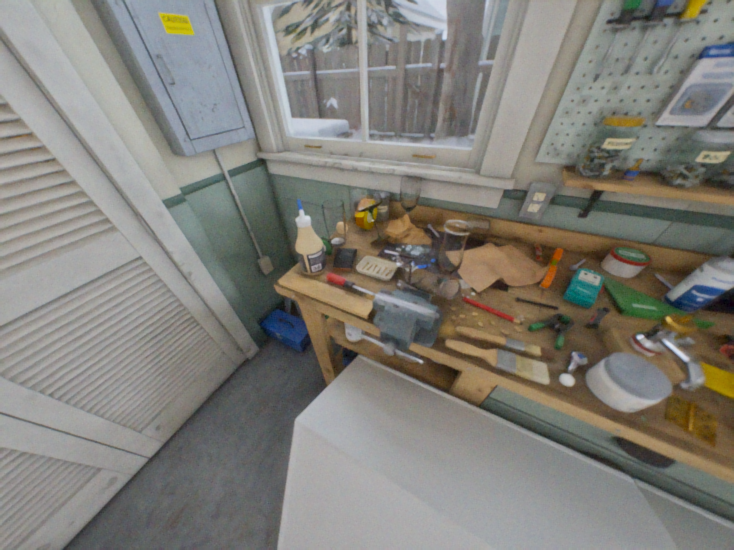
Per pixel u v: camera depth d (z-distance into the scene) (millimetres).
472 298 698
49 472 860
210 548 959
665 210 678
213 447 1221
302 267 799
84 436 918
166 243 946
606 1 511
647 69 539
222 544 966
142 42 724
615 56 548
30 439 788
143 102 829
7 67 562
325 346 1039
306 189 1295
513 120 703
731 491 475
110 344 917
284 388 1431
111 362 933
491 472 508
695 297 594
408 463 492
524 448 587
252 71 999
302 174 1221
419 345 598
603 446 575
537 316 638
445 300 697
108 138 724
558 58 603
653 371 441
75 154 691
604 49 549
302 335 1562
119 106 737
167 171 894
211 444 1231
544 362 541
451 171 881
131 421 1061
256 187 1328
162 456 1202
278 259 1656
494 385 631
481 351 553
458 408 678
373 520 492
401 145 950
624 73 558
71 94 641
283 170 1267
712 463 399
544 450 593
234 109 1012
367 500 489
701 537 463
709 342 558
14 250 650
